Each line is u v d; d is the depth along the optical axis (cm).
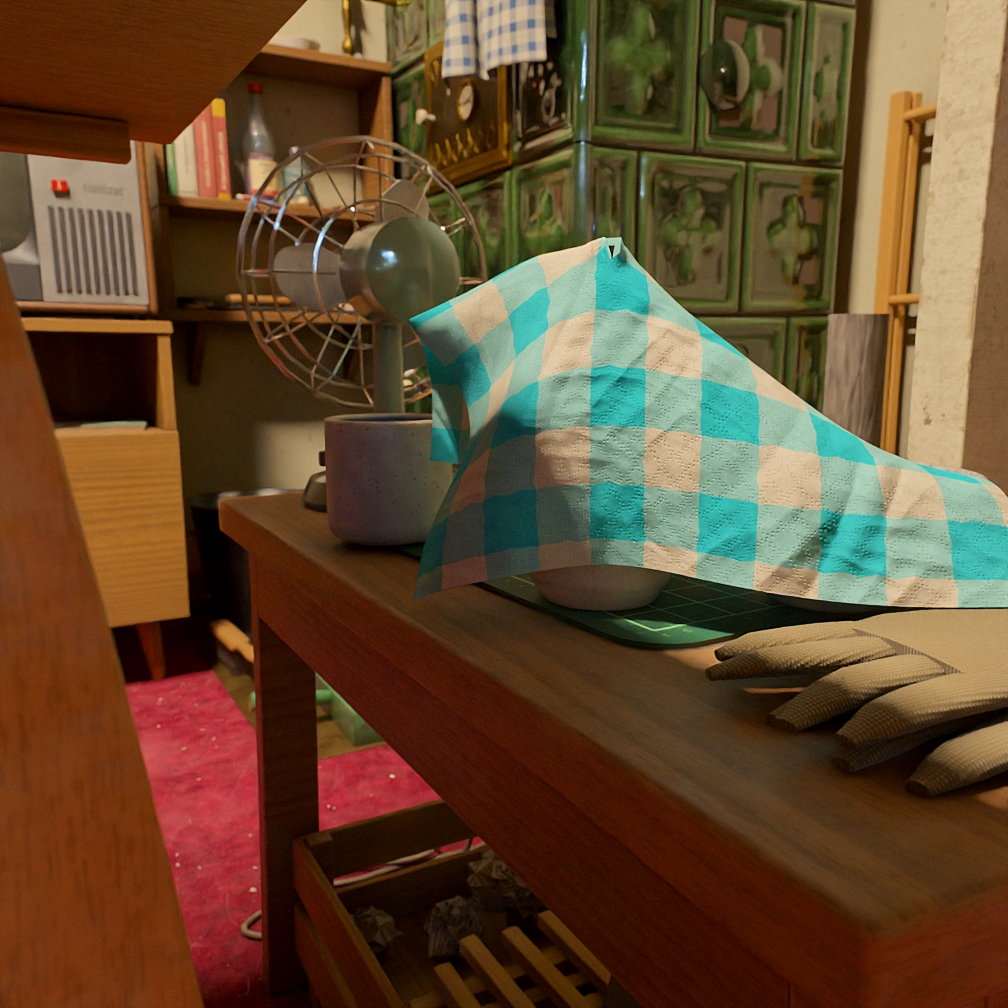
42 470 18.2
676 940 32.4
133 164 156.3
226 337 208.0
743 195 161.0
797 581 41.0
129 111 66.7
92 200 154.3
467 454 49.4
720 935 30.3
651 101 150.5
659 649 42.0
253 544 74.1
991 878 24.6
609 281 45.2
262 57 191.4
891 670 33.3
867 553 40.5
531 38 142.6
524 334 47.3
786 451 41.9
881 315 99.1
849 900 23.5
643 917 34.0
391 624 48.6
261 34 50.0
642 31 147.3
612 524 44.3
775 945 25.2
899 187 163.5
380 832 90.5
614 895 35.6
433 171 84.5
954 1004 24.0
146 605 163.0
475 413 50.8
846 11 165.5
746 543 41.7
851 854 25.5
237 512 78.5
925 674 33.4
